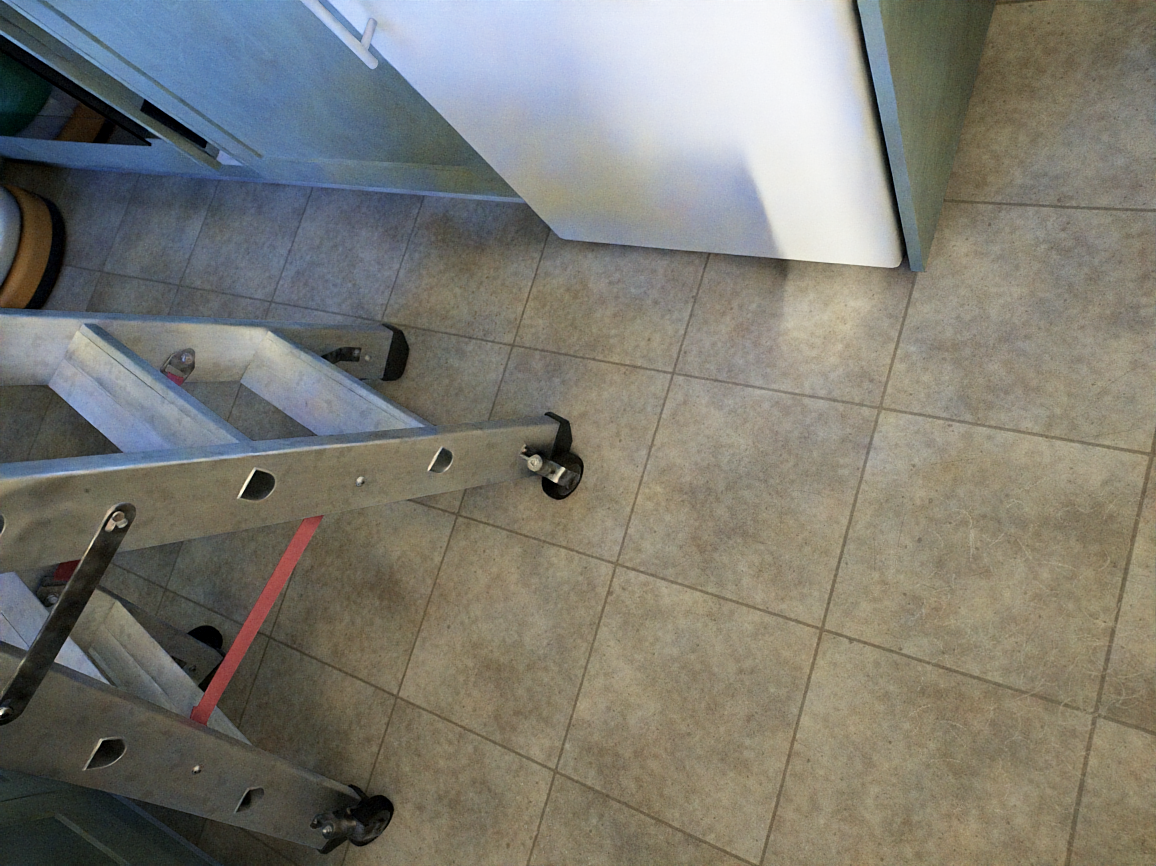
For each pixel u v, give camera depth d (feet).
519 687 3.993
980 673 3.159
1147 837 2.837
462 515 4.398
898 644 3.310
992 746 3.082
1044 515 3.200
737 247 3.825
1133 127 3.419
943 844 3.071
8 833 3.951
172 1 3.362
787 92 2.580
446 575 4.344
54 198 7.041
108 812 4.730
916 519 3.399
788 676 3.462
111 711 2.661
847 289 3.777
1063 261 3.403
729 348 3.959
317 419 3.713
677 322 4.120
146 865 3.897
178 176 6.330
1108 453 3.158
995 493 3.295
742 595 3.630
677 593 3.762
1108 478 3.137
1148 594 2.992
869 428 3.574
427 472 3.374
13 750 2.455
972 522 3.305
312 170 4.708
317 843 3.938
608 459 4.095
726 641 3.611
